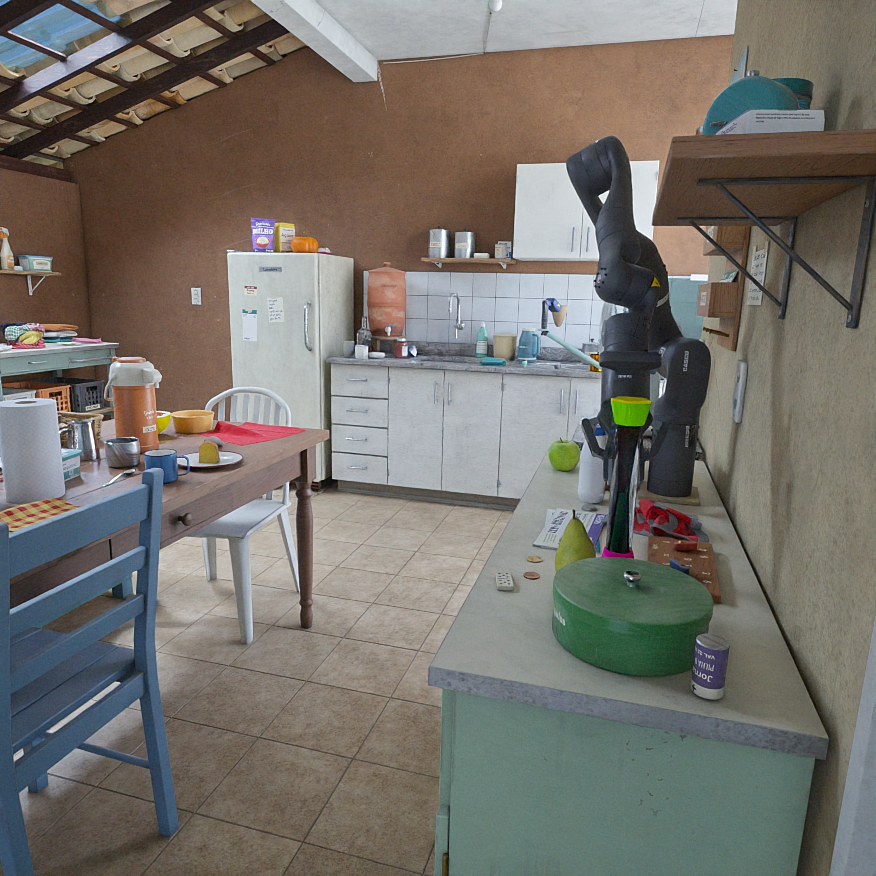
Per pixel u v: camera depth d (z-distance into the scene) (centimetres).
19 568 109.1
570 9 334.7
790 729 64.9
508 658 76.4
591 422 102.5
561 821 75.2
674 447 135.5
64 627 248.9
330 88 426.5
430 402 390.6
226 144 453.6
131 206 483.5
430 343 439.6
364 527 363.2
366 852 152.2
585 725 72.0
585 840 74.8
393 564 314.5
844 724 62.4
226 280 474.2
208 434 230.5
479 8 336.3
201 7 338.6
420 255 431.9
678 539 112.0
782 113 62.5
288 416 265.1
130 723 195.1
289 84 433.3
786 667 76.0
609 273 105.3
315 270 388.0
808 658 74.9
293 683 217.0
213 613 262.5
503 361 378.0
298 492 240.4
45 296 472.2
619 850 73.9
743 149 58.0
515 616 86.4
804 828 71.3
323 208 443.7
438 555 326.8
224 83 442.2
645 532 118.4
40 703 131.4
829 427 74.3
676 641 72.7
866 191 67.0
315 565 311.1
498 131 403.5
